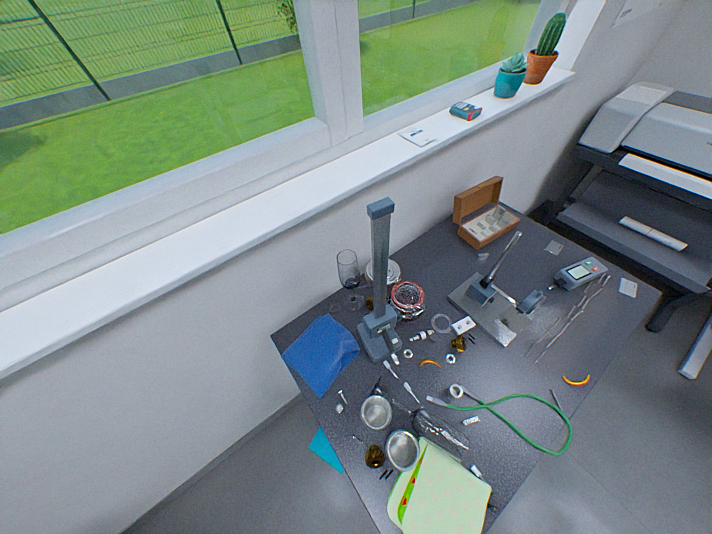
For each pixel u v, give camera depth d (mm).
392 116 665
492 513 468
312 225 583
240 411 1002
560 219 1499
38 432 485
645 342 1451
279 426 1306
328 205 540
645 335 1475
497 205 898
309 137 536
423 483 492
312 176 584
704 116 1065
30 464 522
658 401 1278
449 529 453
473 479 488
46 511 653
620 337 643
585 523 1041
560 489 1105
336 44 454
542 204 2035
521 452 518
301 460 1217
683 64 1229
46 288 428
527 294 730
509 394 581
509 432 539
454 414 564
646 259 1268
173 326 522
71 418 512
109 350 466
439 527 456
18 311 407
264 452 1244
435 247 853
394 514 472
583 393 574
